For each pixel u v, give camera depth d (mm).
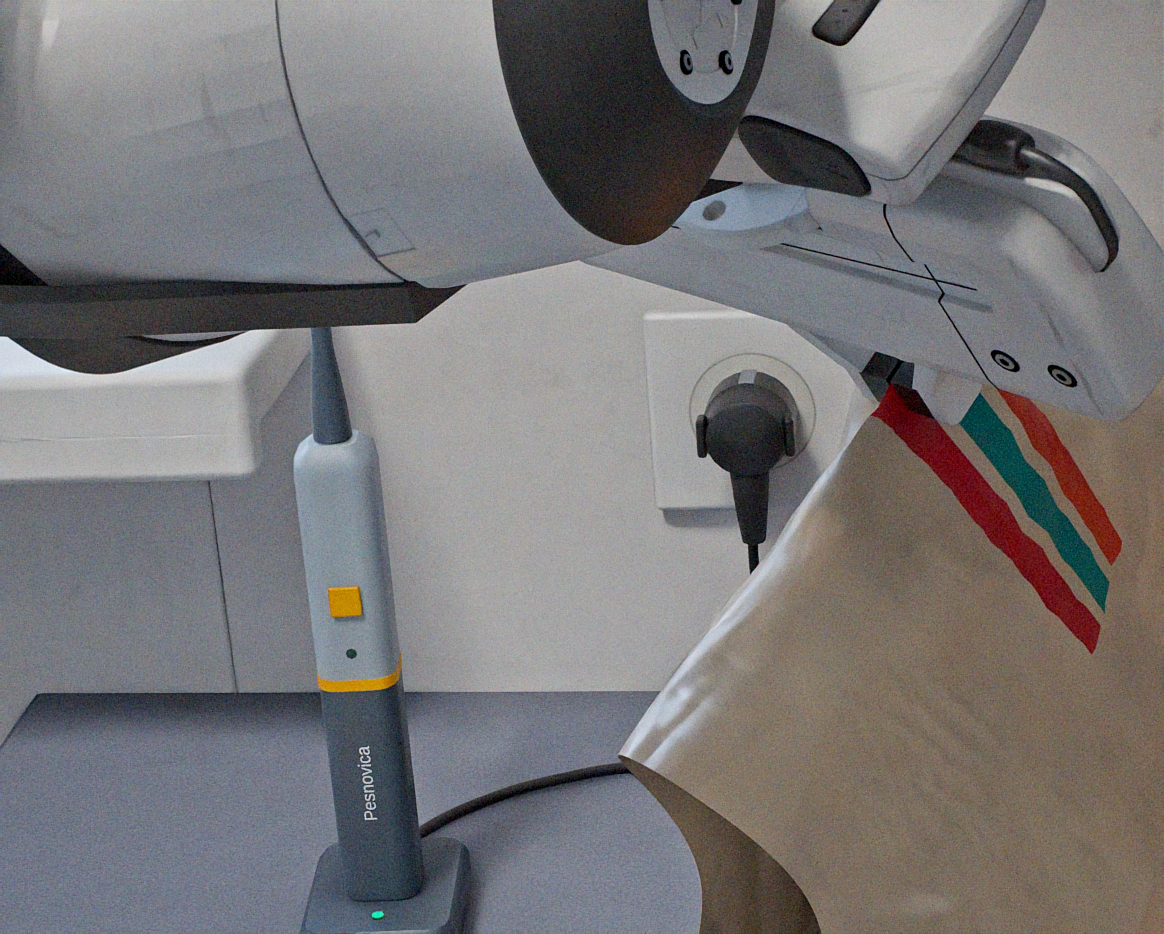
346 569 1030
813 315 790
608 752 1216
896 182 663
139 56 596
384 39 570
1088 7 1120
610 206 585
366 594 1033
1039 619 855
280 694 1293
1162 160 1139
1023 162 685
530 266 609
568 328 1208
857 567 821
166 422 1111
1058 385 737
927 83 661
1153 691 889
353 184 586
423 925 1065
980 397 850
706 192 707
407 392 1231
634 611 1254
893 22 669
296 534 1266
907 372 822
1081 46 1127
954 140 667
